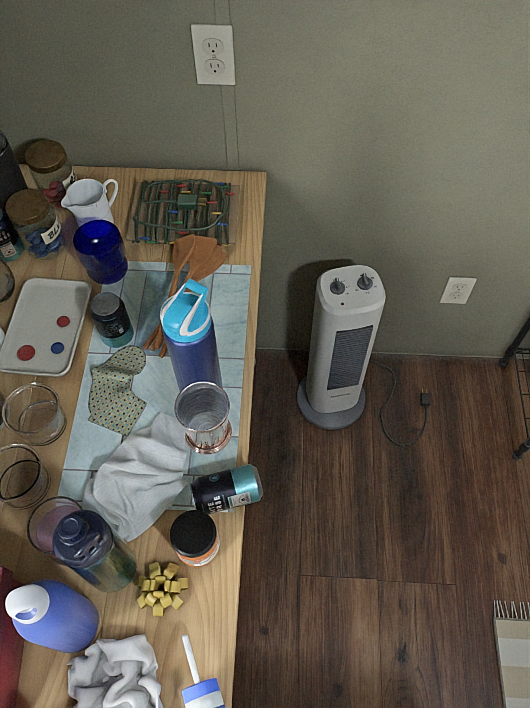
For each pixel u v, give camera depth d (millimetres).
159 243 1250
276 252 1589
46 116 1259
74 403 1083
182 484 1001
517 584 1659
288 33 1081
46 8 1065
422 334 1889
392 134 1254
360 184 1374
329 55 1112
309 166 1336
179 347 893
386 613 1627
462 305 1749
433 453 1835
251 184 1323
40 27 1095
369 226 1489
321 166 1335
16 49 1134
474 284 1664
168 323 858
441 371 1964
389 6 1032
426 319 1818
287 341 1963
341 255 1587
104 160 1351
